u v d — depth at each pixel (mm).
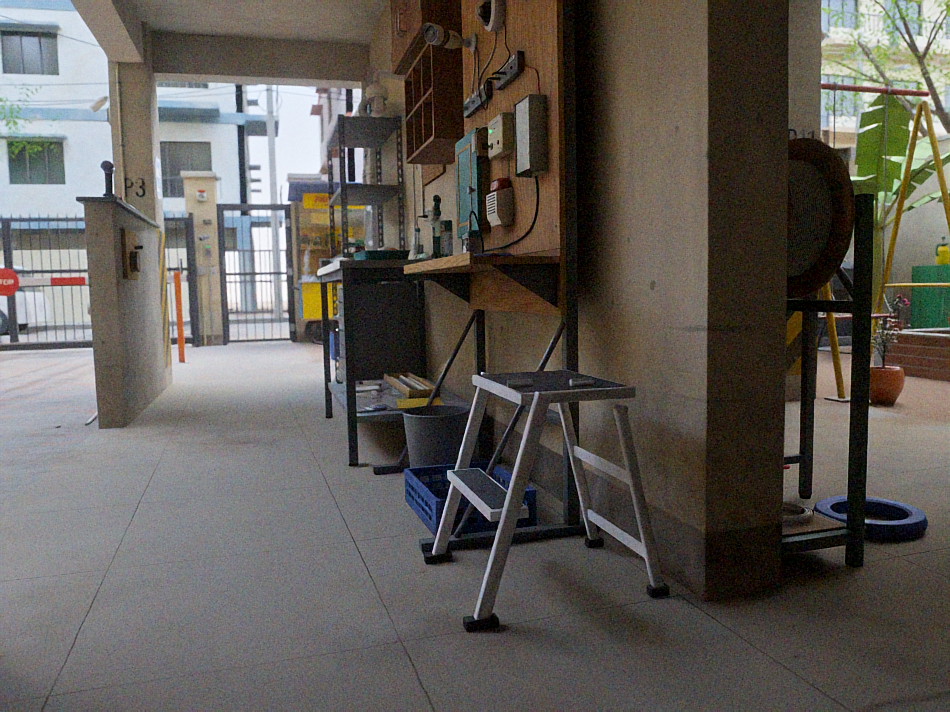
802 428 2362
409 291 4281
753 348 1598
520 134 2100
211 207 10056
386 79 5250
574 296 2016
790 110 4181
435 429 2534
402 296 4273
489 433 3170
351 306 2914
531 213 2182
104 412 3932
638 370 1866
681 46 1603
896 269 8559
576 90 2144
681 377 1672
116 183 5363
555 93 1963
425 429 2538
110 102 5306
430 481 2440
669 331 1712
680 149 1629
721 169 1541
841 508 2202
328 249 10414
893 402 4129
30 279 7286
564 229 1985
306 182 9377
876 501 2184
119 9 4440
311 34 5715
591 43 2032
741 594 1645
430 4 2898
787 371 4322
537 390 1557
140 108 5362
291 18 5365
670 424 1727
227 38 5705
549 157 2026
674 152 1654
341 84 6064
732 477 1612
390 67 5073
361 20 5447
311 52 5881
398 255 3002
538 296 2159
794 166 1797
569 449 1946
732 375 1590
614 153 1934
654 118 1730
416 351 4322
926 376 5180
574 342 2028
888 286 5301
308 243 9871
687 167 1606
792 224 1744
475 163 2555
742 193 1559
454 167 3529
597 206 2048
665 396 1744
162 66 5599
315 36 5763
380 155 5552
